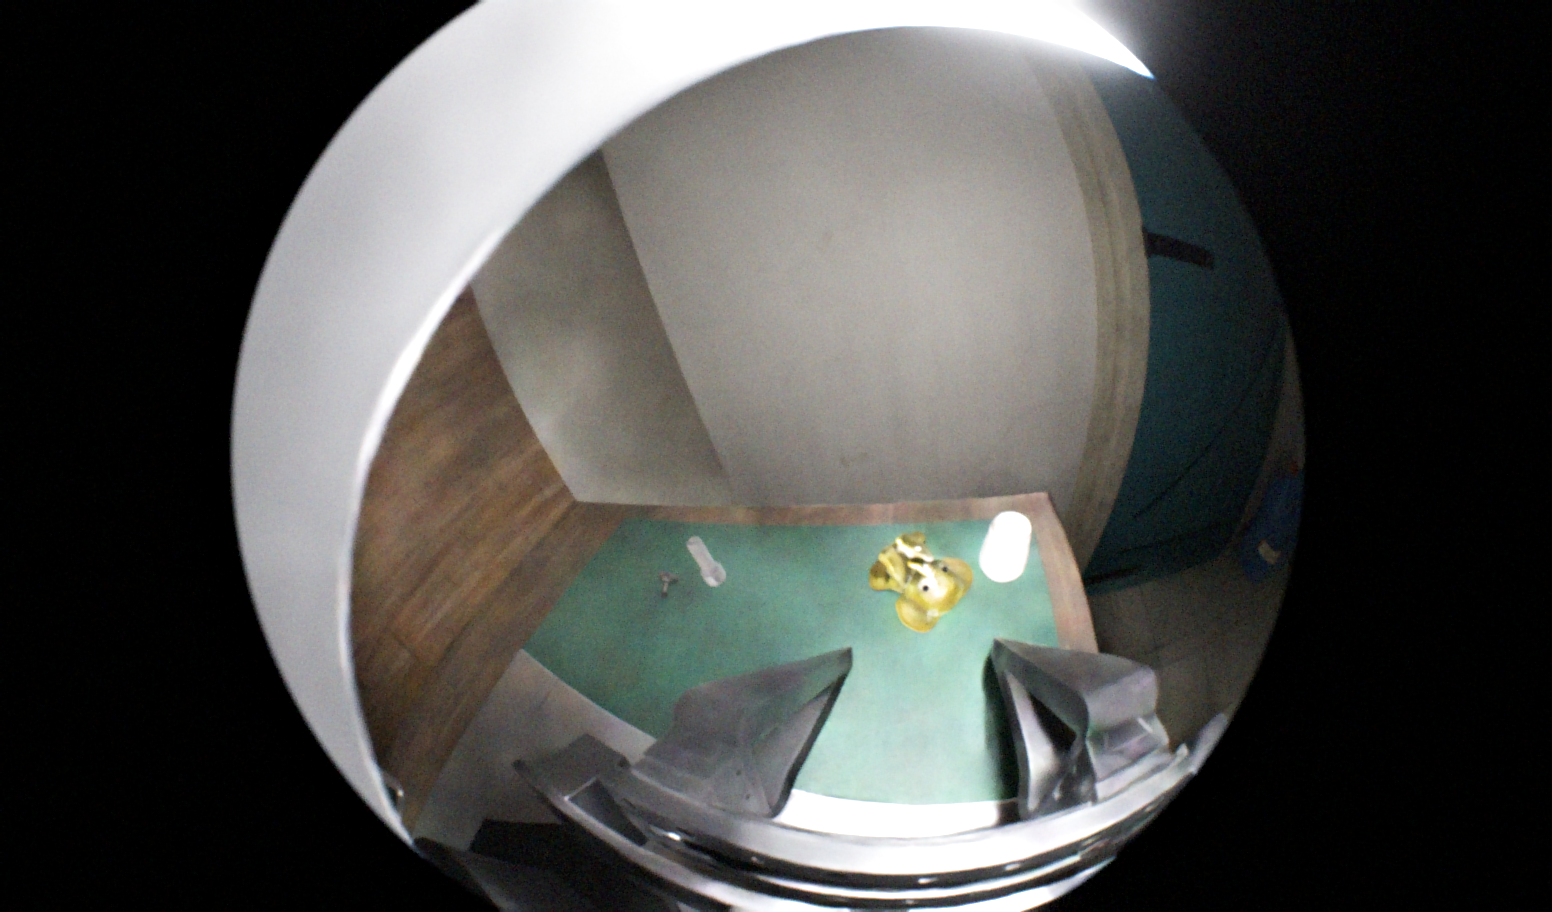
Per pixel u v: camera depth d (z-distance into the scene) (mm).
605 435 569
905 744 114
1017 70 160
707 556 246
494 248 336
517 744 128
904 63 252
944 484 725
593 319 543
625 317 619
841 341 627
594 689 185
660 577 261
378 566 174
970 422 622
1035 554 178
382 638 146
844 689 155
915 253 484
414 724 117
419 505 245
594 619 250
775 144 433
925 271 496
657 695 177
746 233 556
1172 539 448
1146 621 460
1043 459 595
